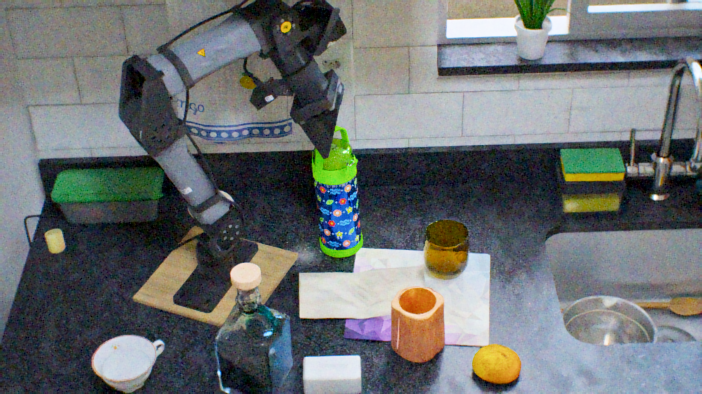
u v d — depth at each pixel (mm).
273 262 2058
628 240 2165
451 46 2125
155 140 1755
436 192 2223
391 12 2030
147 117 1725
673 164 2156
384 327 1930
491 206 2184
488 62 2077
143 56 2076
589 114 2168
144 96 1711
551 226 2132
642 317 2096
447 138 2196
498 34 2128
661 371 1838
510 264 2051
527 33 2039
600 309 2138
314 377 1794
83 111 2145
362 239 2095
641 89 2136
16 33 2043
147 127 1734
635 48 2102
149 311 1980
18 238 2335
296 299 1994
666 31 2124
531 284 2008
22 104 2140
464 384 1827
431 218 2160
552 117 2171
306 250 2097
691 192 2202
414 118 2167
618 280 2219
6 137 2184
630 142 2124
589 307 2134
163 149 1772
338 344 1905
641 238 2163
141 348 1853
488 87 2128
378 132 2185
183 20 1945
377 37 2060
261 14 1793
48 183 2223
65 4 2010
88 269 2071
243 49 1782
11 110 2147
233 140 2076
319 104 1865
